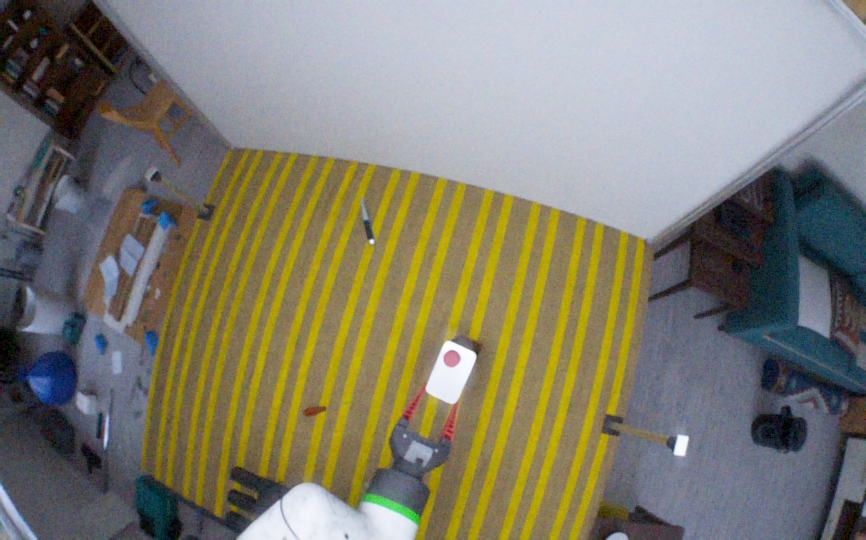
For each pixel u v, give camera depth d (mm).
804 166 1238
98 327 1785
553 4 414
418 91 723
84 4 1090
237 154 1124
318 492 411
